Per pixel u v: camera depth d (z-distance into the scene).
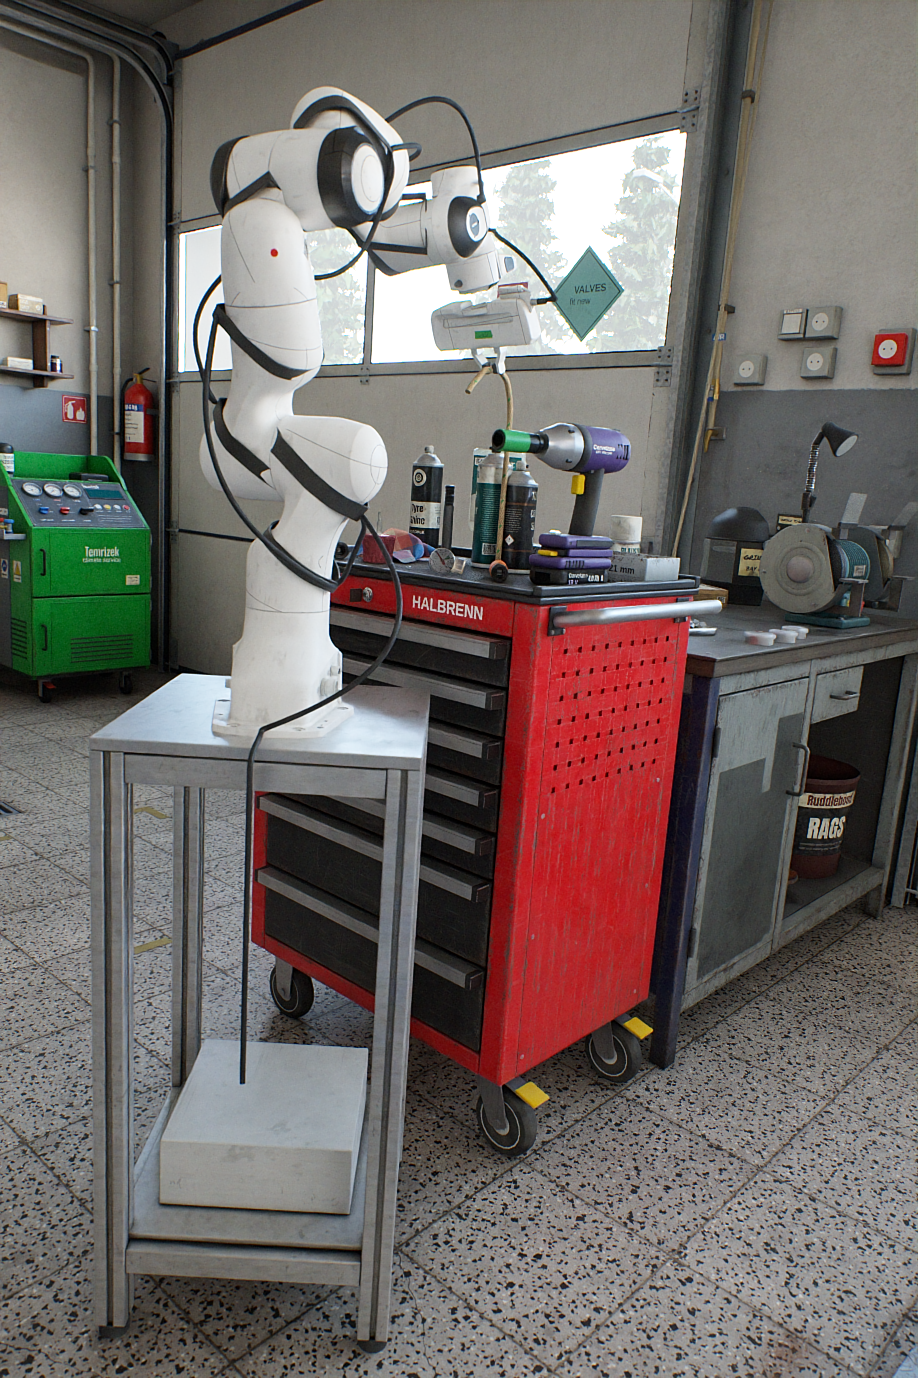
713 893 2.071
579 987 1.807
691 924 2.030
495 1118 1.750
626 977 1.929
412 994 1.798
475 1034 1.699
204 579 5.343
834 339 3.033
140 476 5.779
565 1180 1.710
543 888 1.663
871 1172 1.783
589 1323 1.419
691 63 3.184
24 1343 1.327
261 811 2.057
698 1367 1.359
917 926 2.862
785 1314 1.457
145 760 1.179
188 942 1.616
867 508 3.020
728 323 3.257
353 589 1.737
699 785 1.939
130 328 5.658
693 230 3.196
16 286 5.171
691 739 1.936
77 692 5.053
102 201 5.411
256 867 2.091
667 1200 1.678
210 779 1.184
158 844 3.102
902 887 2.968
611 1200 1.669
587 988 1.829
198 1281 1.447
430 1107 1.885
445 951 1.732
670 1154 1.796
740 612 2.678
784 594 2.430
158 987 2.253
